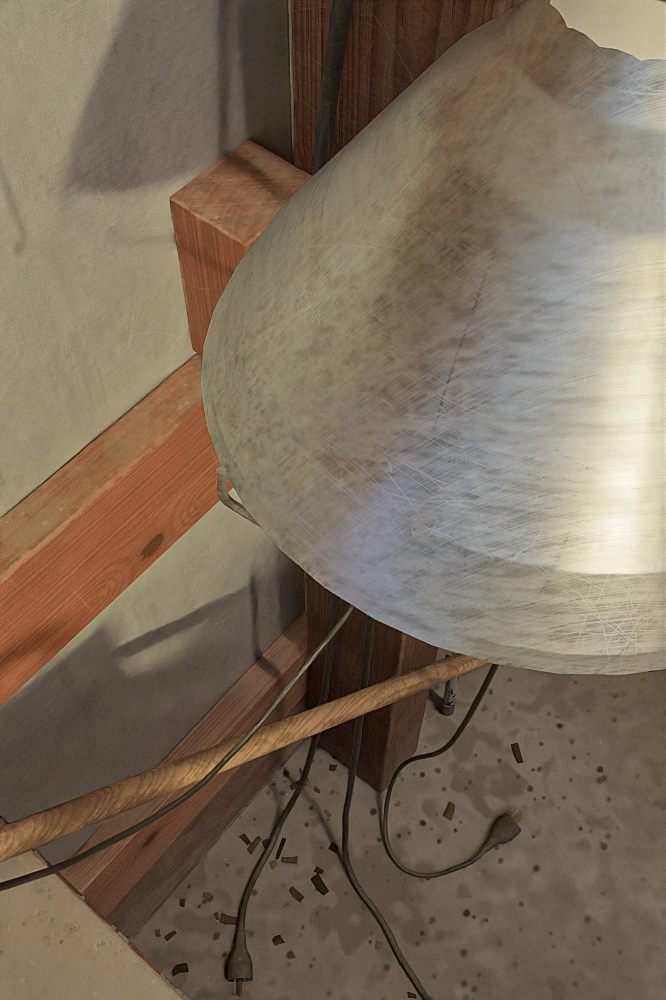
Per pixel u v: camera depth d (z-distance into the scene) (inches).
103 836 48.32
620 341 12.25
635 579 13.26
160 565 38.73
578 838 60.30
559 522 13.00
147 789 33.73
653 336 12.25
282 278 14.87
